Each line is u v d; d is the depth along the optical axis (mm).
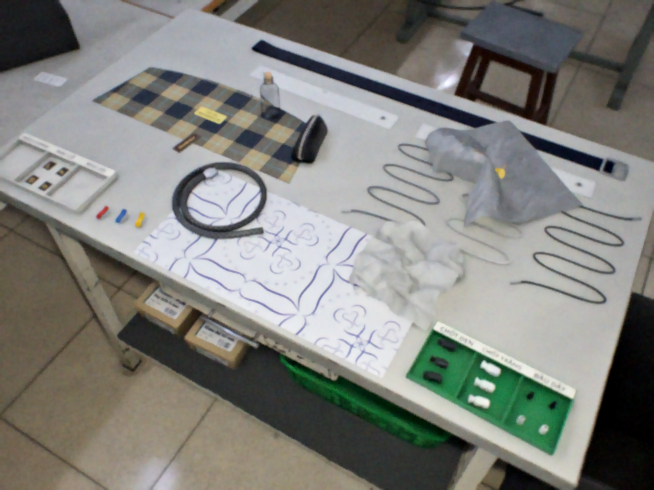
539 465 791
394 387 859
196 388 1708
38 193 1077
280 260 1001
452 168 1119
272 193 1099
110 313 1525
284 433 1441
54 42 1429
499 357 875
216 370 1527
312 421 1444
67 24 1417
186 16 1481
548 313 941
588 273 992
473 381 863
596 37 2876
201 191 1101
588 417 833
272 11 2996
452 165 1114
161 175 1127
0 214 2120
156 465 1570
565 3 3073
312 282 974
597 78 2667
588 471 1518
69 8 1593
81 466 1566
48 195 1086
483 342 907
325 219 1060
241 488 1535
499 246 1026
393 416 1451
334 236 1036
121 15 1573
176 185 1111
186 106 1256
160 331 1597
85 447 1598
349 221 1059
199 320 1550
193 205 1079
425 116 1245
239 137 1195
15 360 1759
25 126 1288
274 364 1539
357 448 1403
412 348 899
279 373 1523
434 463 1383
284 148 1176
